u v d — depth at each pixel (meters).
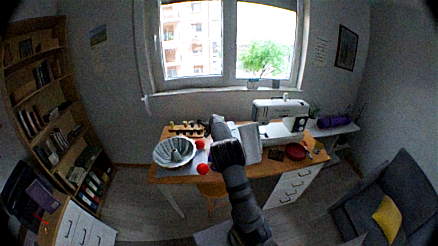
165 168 0.670
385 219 0.337
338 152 1.563
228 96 1.190
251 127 0.750
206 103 1.204
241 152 0.325
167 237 0.888
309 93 1.253
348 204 0.713
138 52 0.866
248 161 0.729
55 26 0.357
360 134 1.316
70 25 0.494
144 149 1.421
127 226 0.890
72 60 0.705
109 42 0.751
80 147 1.041
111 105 1.069
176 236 0.910
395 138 0.715
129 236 0.806
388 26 0.453
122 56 0.851
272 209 1.144
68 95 0.801
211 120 0.627
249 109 1.288
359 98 1.292
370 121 1.129
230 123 0.981
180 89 1.166
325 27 0.850
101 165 1.303
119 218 0.937
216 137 0.387
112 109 1.094
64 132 0.803
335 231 0.775
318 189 1.257
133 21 0.699
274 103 0.768
